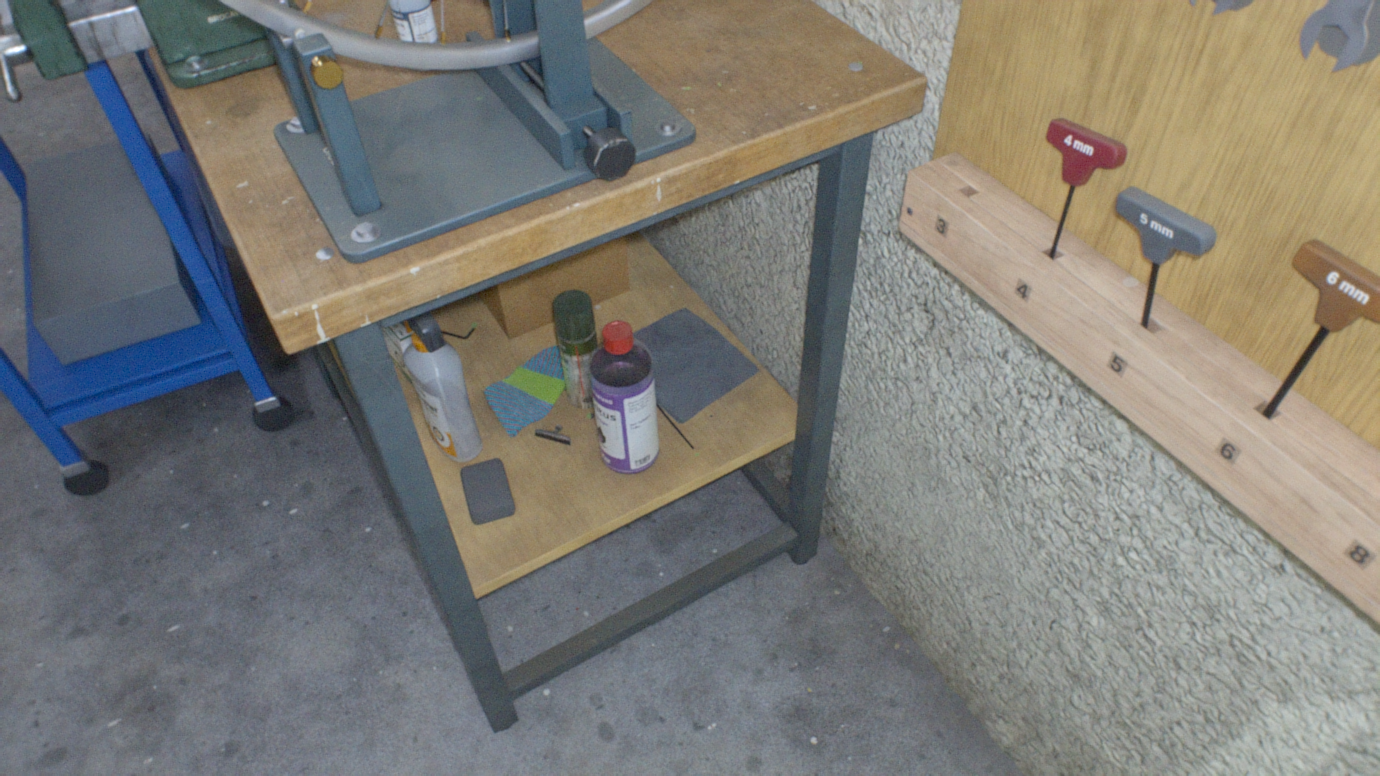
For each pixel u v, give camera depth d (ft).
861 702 4.817
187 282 5.752
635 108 3.008
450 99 3.065
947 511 4.222
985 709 4.665
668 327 5.057
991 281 2.861
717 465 4.504
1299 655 2.832
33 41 2.977
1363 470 2.185
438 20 3.503
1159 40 2.296
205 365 5.559
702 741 4.701
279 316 2.464
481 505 4.256
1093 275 2.647
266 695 4.907
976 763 4.603
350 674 4.975
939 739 4.684
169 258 5.614
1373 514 2.104
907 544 4.671
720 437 4.617
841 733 4.714
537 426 4.687
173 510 5.697
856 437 4.684
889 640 5.041
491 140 2.904
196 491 5.788
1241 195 2.271
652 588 5.278
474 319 5.206
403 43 2.652
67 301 5.379
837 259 3.733
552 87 2.769
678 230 5.564
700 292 5.649
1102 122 2.532
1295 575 2.742
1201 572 3.048
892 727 4.729
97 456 5.986
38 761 4.703
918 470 4.289
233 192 2.819
